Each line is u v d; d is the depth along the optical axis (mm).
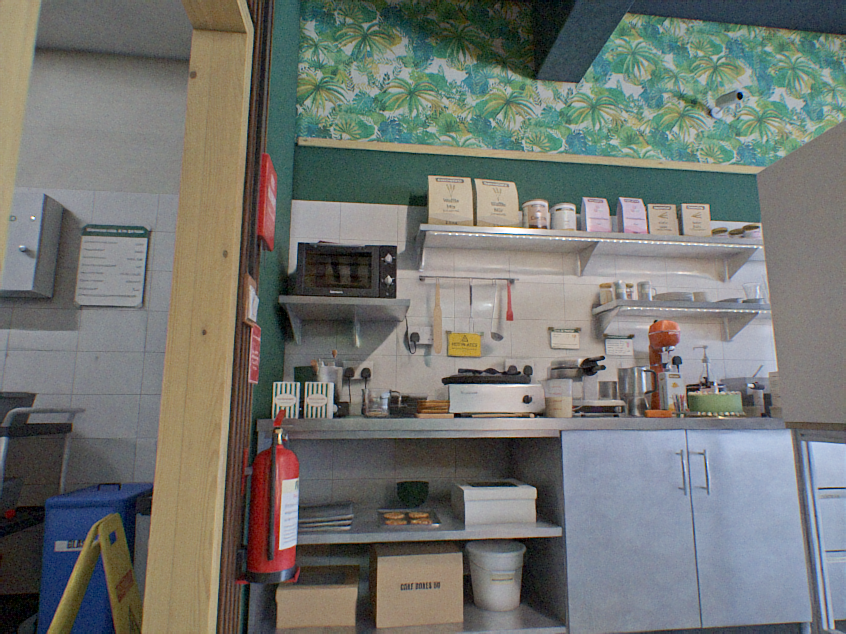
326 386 1887
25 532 2279
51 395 2383
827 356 1689
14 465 2316
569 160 2904
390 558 1903
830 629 1708
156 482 1360
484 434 1938
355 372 2533
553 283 2789
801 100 3198
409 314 2660
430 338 2609
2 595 2149
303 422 1825
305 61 2819
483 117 2900
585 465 1948
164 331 2493
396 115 2834
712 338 2855
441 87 2897
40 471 2326
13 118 552
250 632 1729
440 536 1862
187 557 1340
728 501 1996
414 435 1904
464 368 2458
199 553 1345
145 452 2394
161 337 2487
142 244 2536
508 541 2216
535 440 2236
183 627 1312
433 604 1903
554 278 2795
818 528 1761
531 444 2287
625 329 2798
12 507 2126
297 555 2404
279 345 2384
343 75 2834
